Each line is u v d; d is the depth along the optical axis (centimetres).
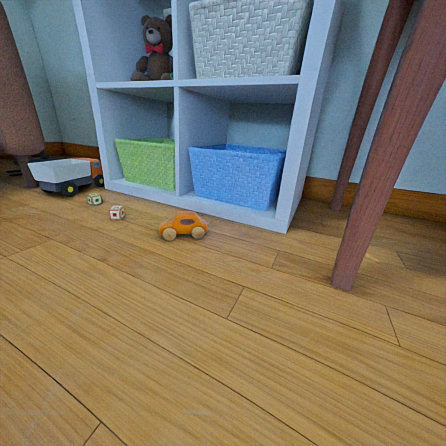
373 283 42.6
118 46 79.1
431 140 71.5
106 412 21.6
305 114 49.1
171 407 22.1
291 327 31.8
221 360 26.7
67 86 139.8
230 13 51.8
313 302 36.8
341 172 77.1
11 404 22.2
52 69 140.8
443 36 25.4
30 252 45.5
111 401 22.4
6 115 70.3
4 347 27.2
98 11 71.2
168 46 79.7
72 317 31.3
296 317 33.6
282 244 55.0
